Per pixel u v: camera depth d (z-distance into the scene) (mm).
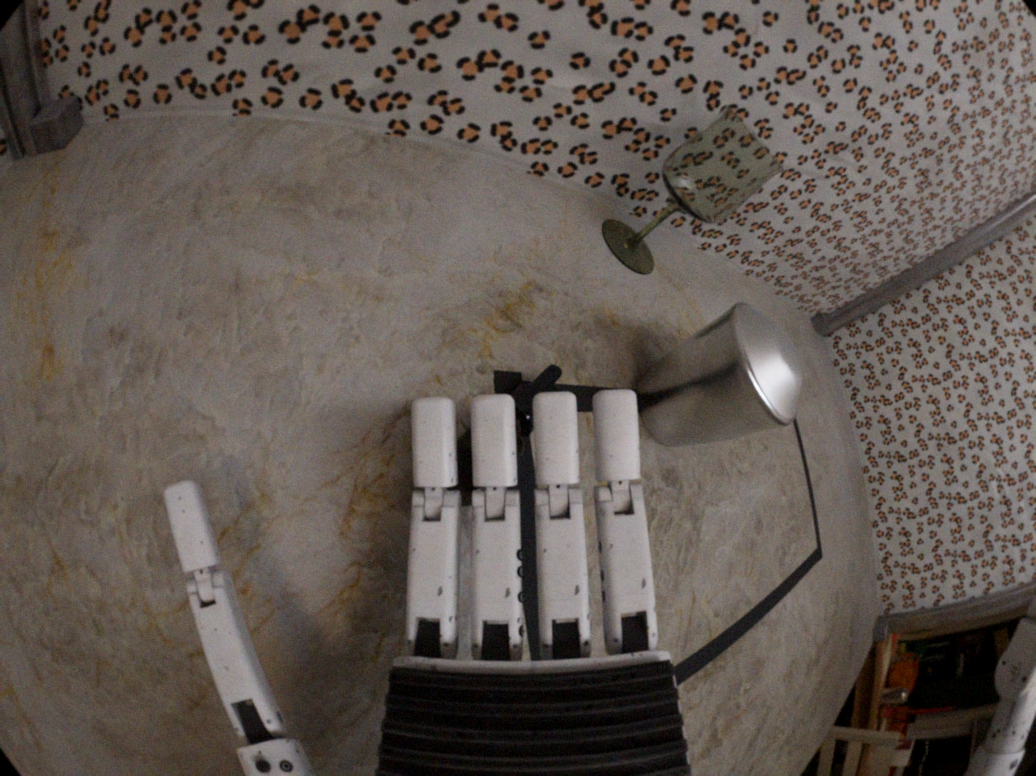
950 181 259
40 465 74
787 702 267
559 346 266
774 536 336
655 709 64
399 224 236
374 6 150
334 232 208
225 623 72
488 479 113
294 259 189
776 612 299
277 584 132
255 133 198
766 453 377
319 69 185
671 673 70
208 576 79
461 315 234
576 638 91
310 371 175
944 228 368
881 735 420
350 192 224
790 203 378
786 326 587
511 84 236
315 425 168
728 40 185
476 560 103
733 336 202
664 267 394
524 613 184
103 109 109
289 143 211
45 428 81
